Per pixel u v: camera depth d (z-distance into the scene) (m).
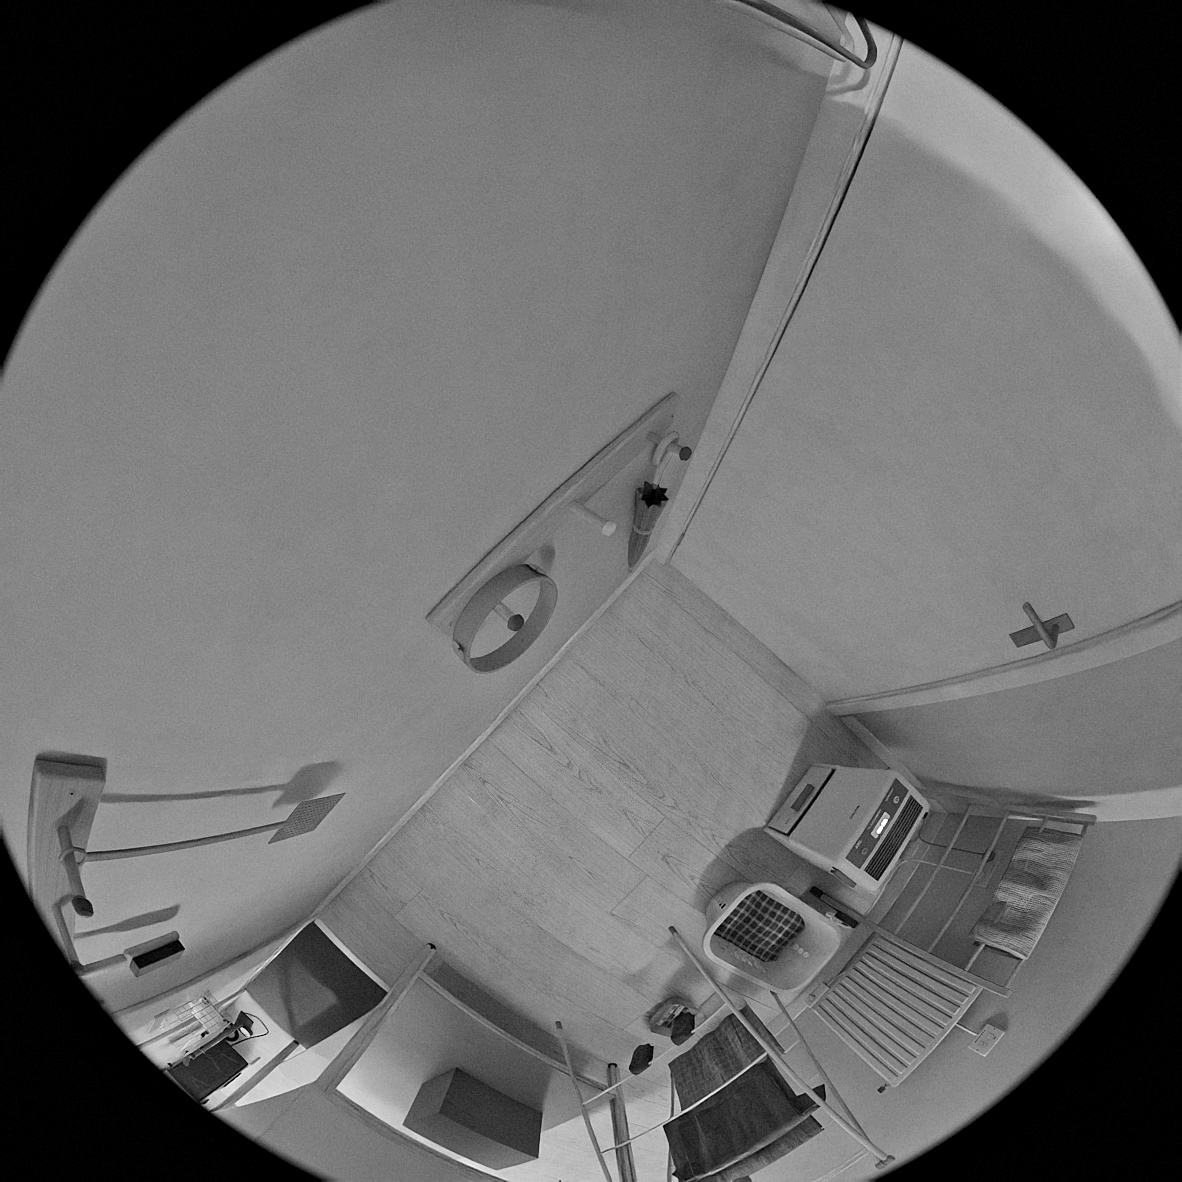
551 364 0.323
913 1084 0.317
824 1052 0.696
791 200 0.342
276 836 0.369
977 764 0.891
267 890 0.542
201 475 0.141
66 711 0.095
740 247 0.376
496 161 0.133
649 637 1.473
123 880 0.158
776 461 0.804
